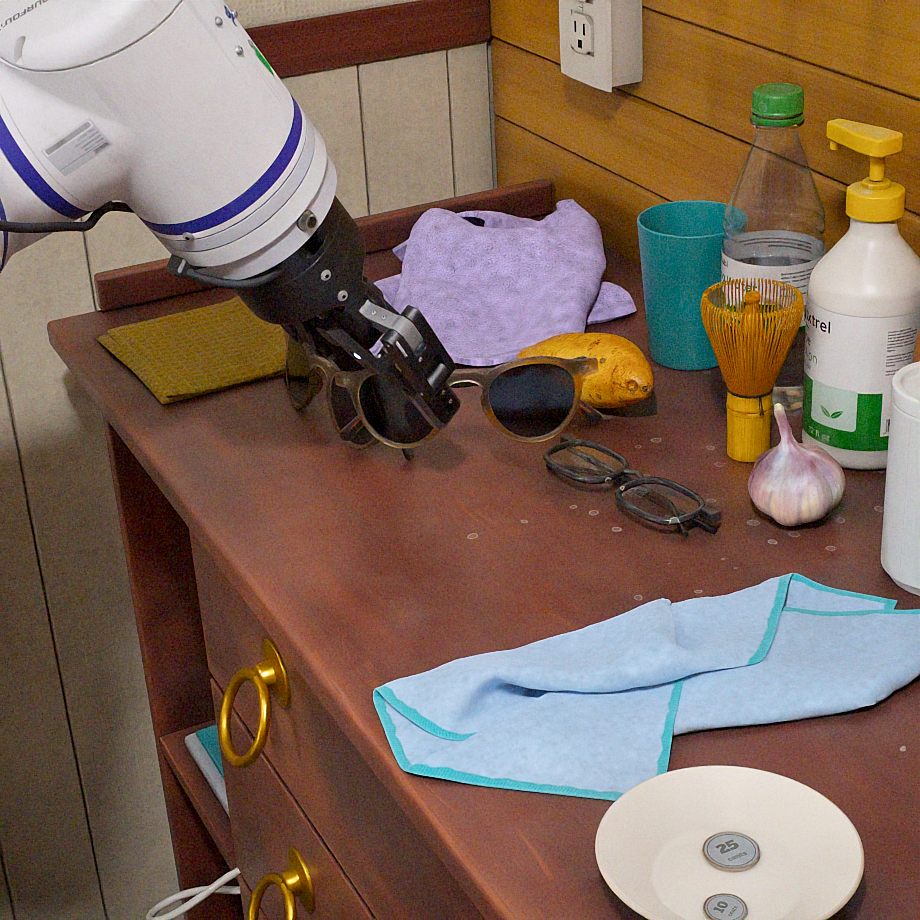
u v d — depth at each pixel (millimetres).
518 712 830
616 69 1294
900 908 710
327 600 948
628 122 1343
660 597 932
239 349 1249
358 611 936
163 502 1423
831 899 688
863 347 1006
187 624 1480
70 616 1562
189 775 1460
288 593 956
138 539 1426
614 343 1111
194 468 1097
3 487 1483
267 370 1214
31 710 1582
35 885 1659
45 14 788
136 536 1424
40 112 801
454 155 1554
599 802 781
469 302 1268
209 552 1033
